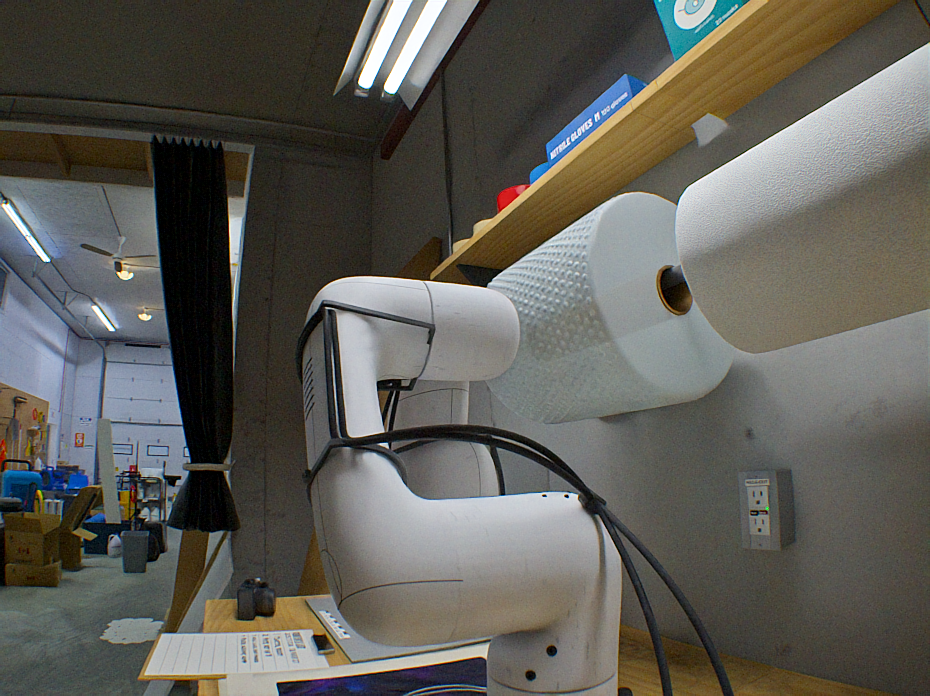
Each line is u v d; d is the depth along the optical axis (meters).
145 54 1.969
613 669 0.254
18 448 9.296
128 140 2.745
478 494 0.438
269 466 2.324
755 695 0.512
